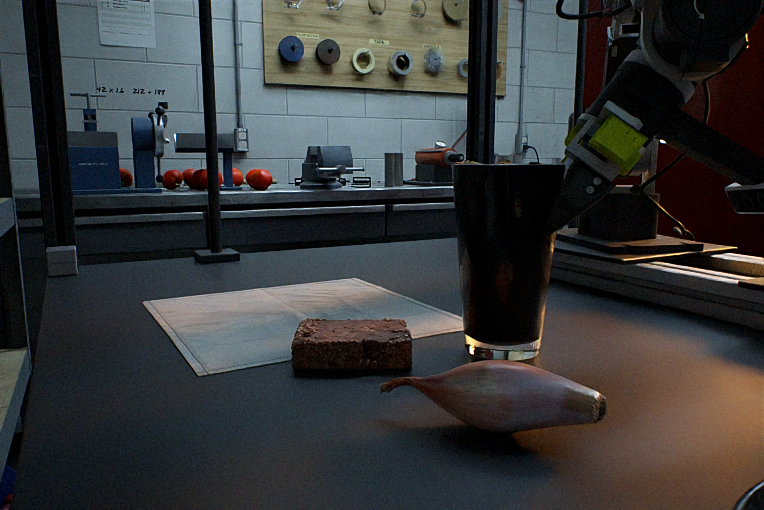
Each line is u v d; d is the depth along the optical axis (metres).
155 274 0.828
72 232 0.851
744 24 0.367
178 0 2.569
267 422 0.365
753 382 0.429
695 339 0.531
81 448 0.333
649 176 0.754
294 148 2.886
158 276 0.814
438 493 0.288
